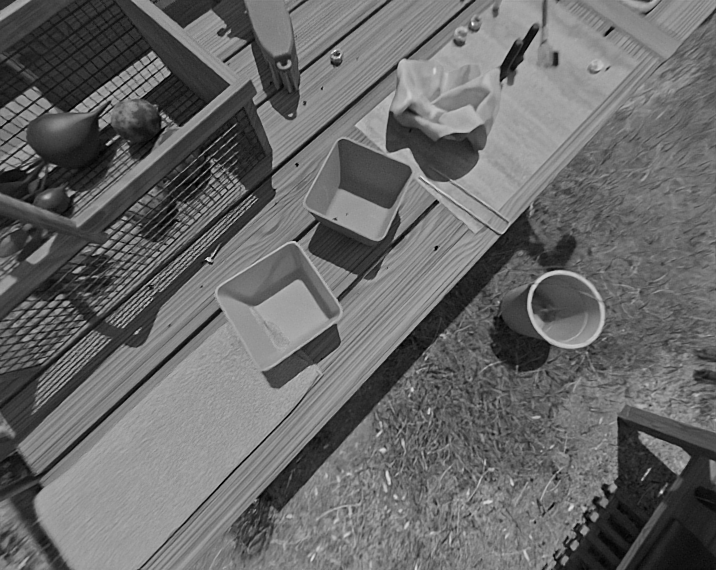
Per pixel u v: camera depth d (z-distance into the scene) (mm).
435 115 381
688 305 1188
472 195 380
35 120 331
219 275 360
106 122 399
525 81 421
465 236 373
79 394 330
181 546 300
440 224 376
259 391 323
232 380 326
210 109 260
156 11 282
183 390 323
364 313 351
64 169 389
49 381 333
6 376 301
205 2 1229
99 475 305
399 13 447
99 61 1113
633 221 1273
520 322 1044
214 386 324
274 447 320
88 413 326
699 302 1209
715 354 1134
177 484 303
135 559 289
